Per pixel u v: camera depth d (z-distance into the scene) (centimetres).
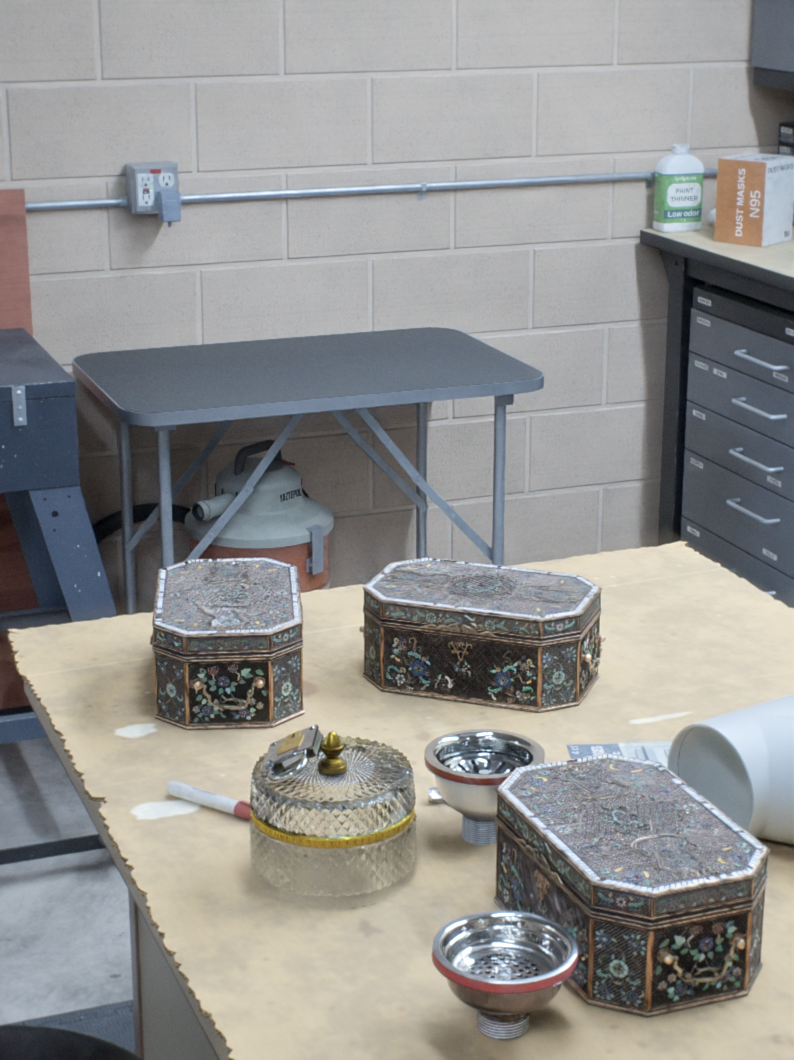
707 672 231.5
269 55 430.0
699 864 160.9
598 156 465.3
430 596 223.8
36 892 375.2
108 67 418.4
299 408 388.3
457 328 464.4
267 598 222.7
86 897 373.3
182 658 212.8
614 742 212.0
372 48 437.8
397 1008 160.7
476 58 447.2
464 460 474.8
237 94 429.9
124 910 368.5
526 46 450.6
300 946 170.3
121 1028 327.9
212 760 207.5
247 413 384.8
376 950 169.6
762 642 241.0
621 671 231.8
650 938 157.3
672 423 472.2
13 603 439.7
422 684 223.9
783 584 432.3
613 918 158.1
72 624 247.0
